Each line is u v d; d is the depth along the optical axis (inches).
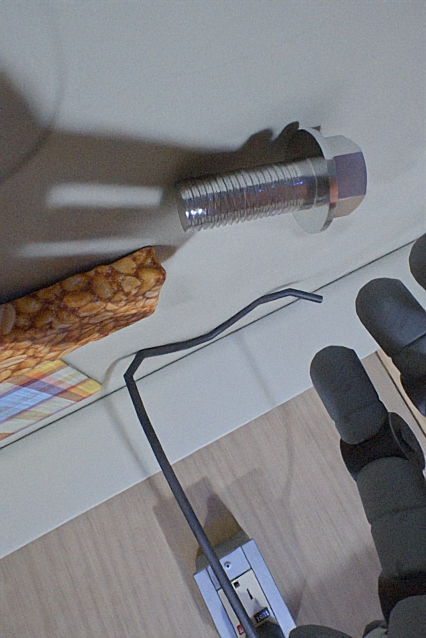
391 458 3.62
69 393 12.30
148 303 6.57
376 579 16.22
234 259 8.73
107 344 9.88
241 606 9.99
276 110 4.57
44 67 2.79
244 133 4.68
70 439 15.91
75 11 2.56
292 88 4.35
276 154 5.48
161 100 3.59
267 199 4.82
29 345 5.53
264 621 13.61
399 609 2.92
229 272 9.42
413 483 3.45
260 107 4.38
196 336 14.58
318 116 5.12
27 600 15.05
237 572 13.96
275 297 13.60
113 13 2.69
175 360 17.17
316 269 14.22
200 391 16.82
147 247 6.04
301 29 3.64
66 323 5.48
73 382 11.26
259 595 13.78
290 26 3.54
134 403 11.03
